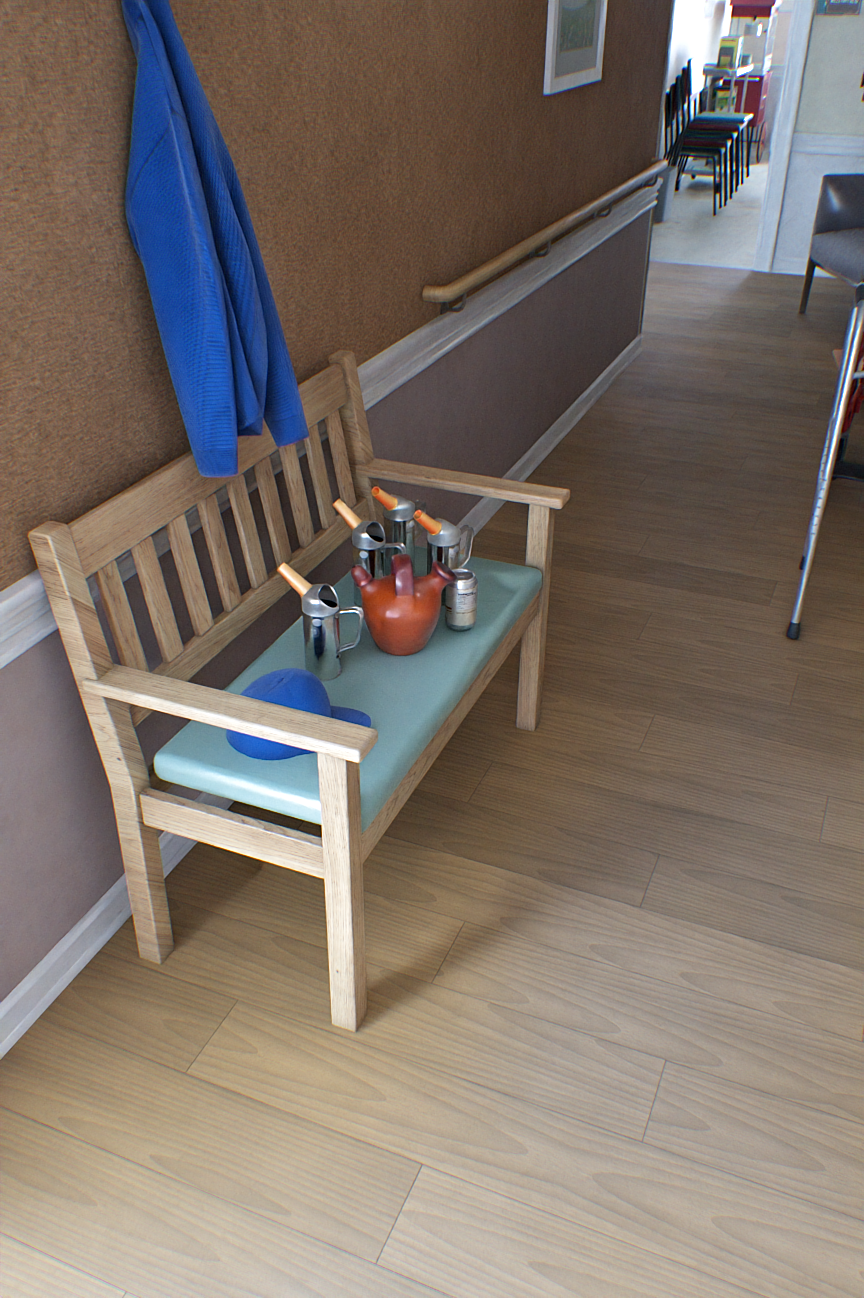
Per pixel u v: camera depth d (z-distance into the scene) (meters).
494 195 3.437
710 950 2.249
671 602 3.485
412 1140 1.882
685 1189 1.809
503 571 2.621
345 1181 1.818
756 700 3.019
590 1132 1.896
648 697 3.029
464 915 2.329
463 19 2.965
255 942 2.262
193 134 1.827
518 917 2.325
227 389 1.954
